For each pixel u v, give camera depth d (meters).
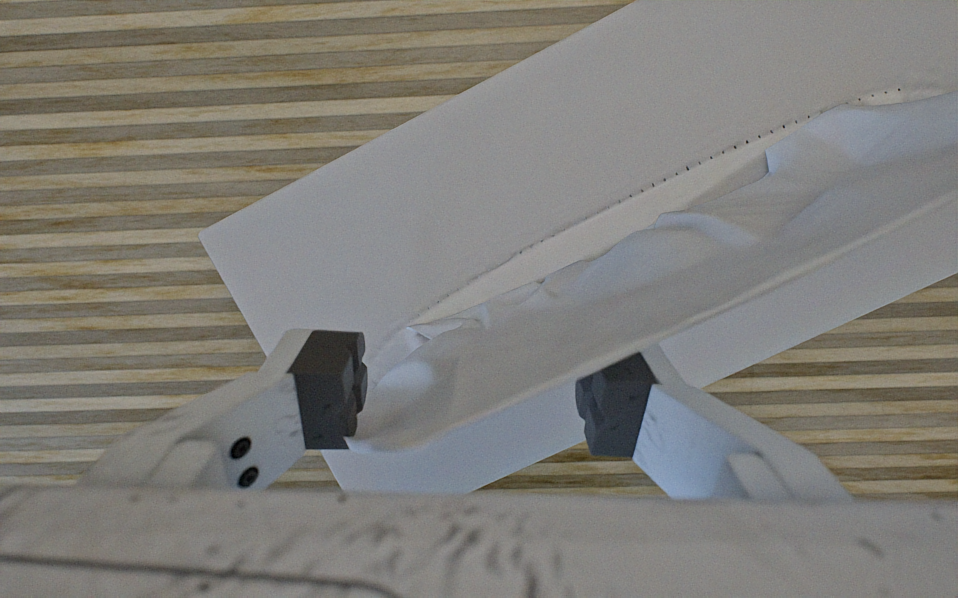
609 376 0.082
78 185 0.190
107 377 0.201
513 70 0.130
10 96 0.186
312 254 0.138
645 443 0.084
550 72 0.130
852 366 0.193
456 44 0.179
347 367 0.082
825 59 0.128
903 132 0.109
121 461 0.058
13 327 0.199
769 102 0.129
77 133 0.187
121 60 0.183
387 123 0.184
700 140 0.131
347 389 0.083
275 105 0.184
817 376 0.194
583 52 0.129
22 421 0.205
